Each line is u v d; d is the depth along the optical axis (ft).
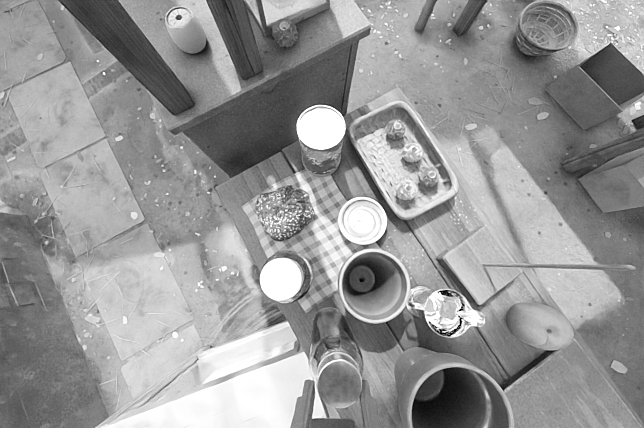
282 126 1.737
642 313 3.794
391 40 4.600
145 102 4.386
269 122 1.616
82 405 3.320
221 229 4.008
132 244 3.959
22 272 3.524
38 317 3.405
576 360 1.319
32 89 4.419
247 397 1.851
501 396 0.967
